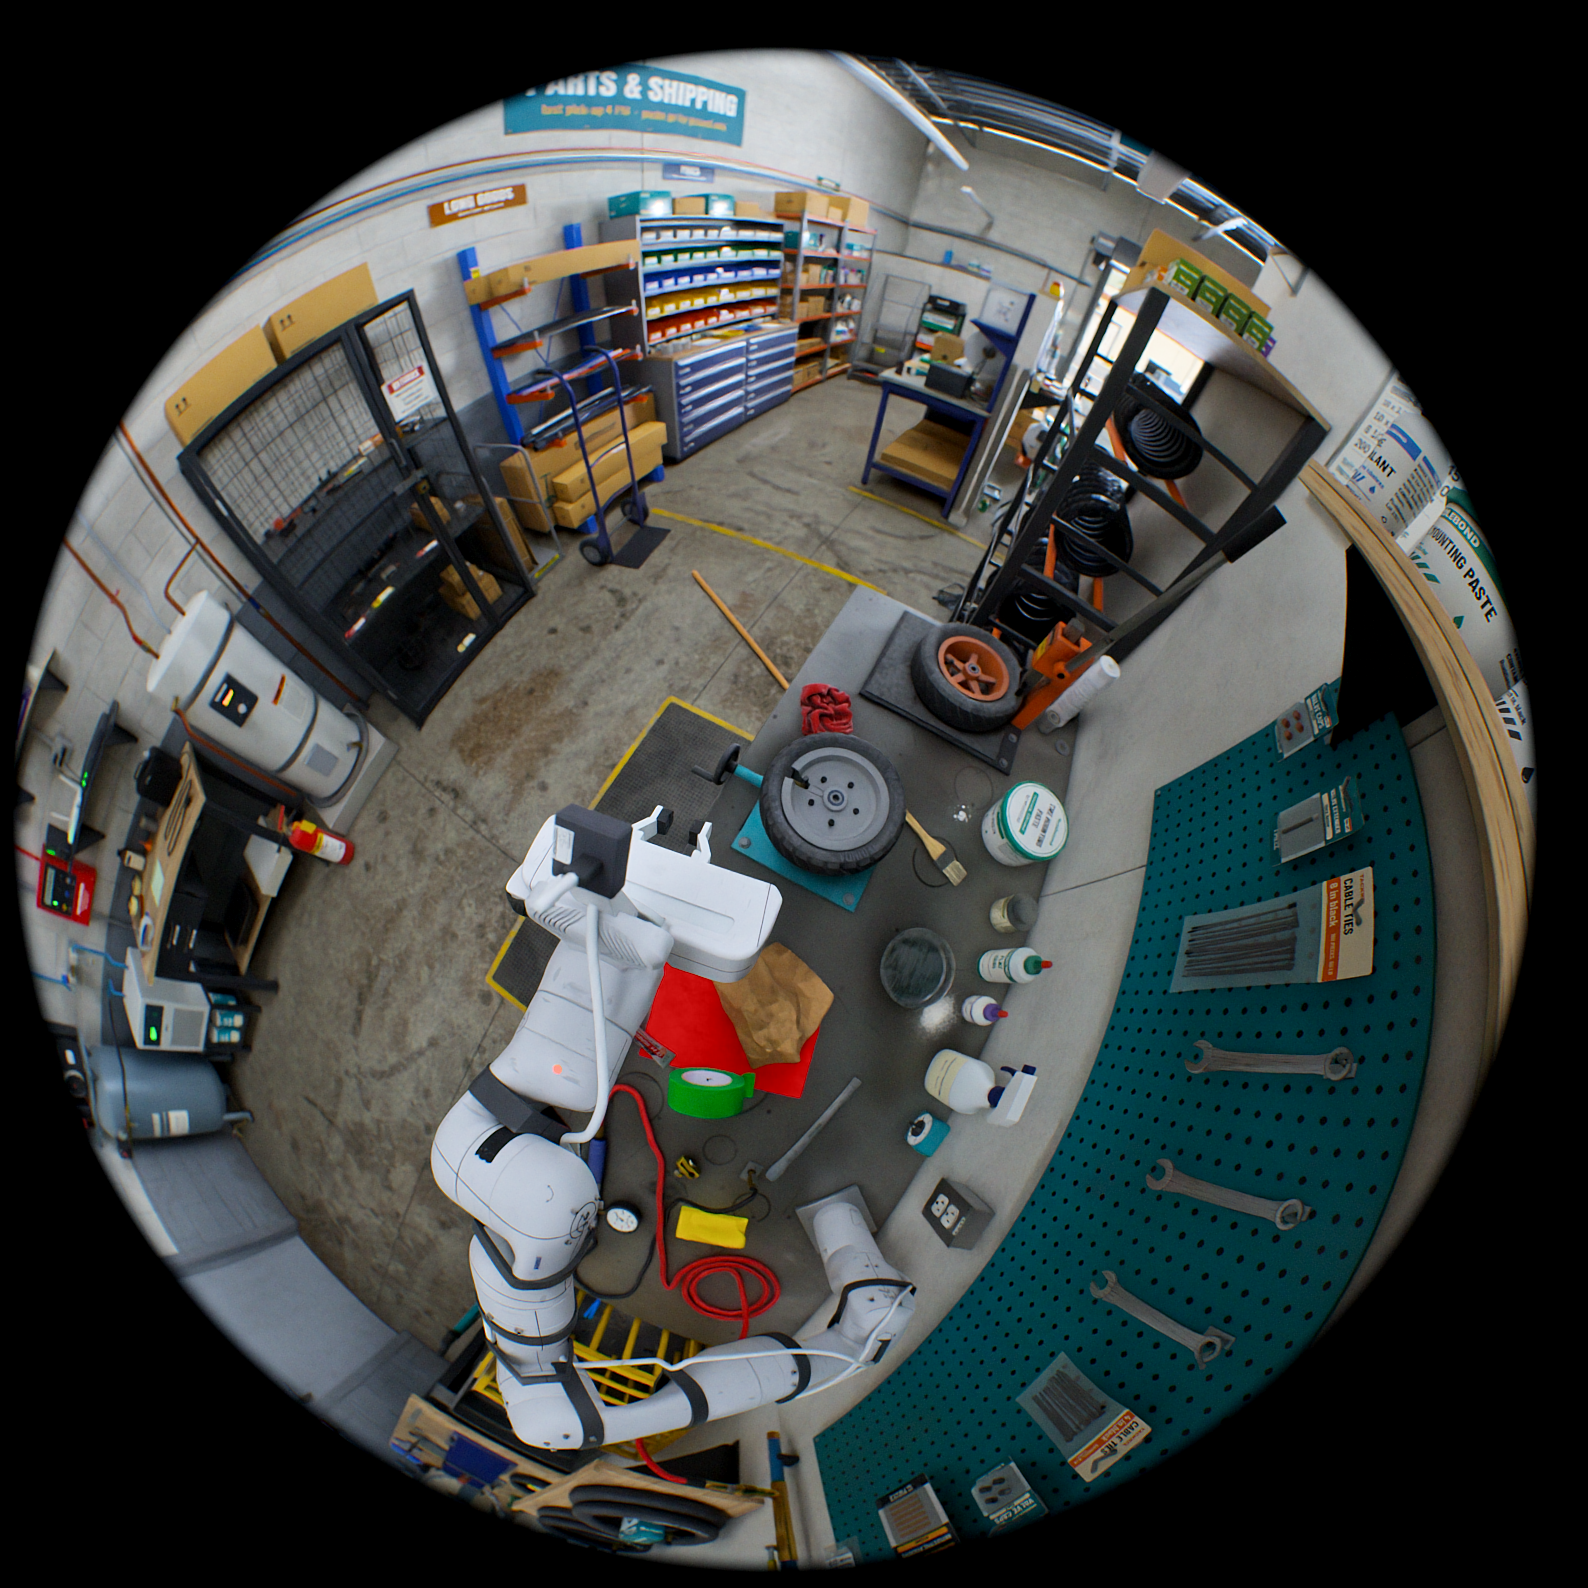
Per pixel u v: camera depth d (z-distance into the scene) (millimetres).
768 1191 614
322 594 1275
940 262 2807
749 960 289
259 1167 793
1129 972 455
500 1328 109
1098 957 559
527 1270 124
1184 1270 118
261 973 1279
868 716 937
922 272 2314
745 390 2605
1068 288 2314
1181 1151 222
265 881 1198
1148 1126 282
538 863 299
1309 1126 105
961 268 2773
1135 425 661
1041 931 764
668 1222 576
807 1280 541
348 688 1704
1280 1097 152
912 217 2214
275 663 1006
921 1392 194
